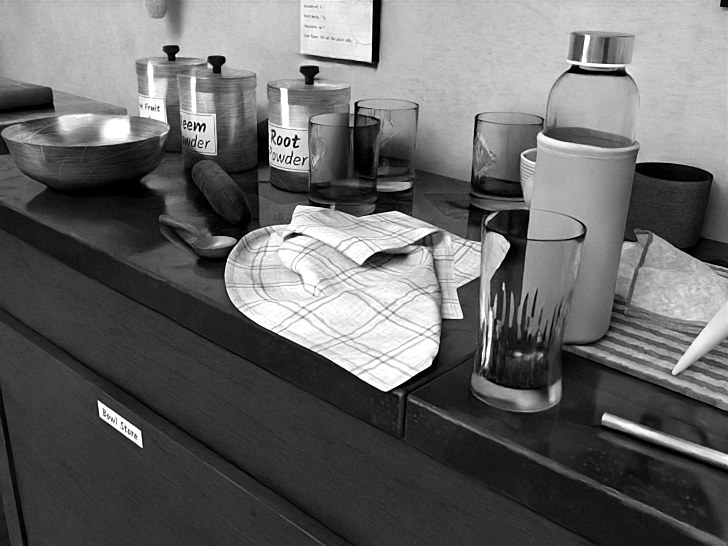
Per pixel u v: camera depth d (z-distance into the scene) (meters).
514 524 0.530
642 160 0.885
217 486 0.756
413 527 0.604
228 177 0.887
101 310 0.874
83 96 1.709
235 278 0.697
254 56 1.290
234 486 0.734
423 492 0.585
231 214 0.827
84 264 0.801
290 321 0.613
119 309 0.844
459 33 1.006
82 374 0.915
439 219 0.890
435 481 0.573
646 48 0.849
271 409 0.694
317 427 0.655
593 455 0.463
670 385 0.537
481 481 0.497
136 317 0.822
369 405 0.552
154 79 1.124
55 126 1.030
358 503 0.644
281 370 0.614
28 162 0.898
